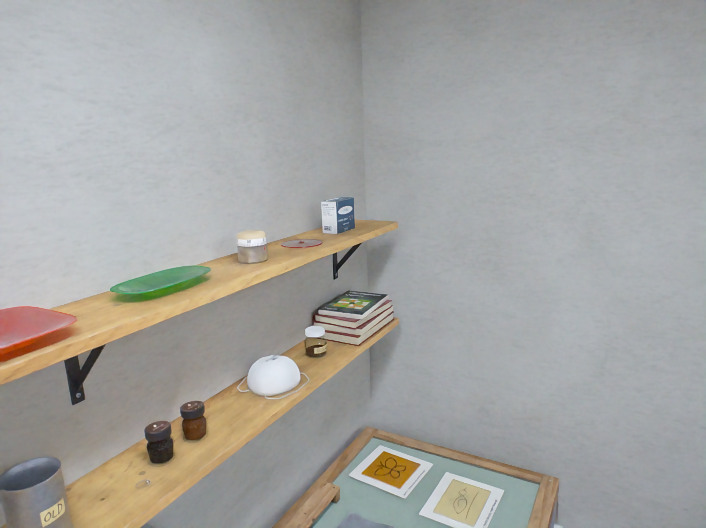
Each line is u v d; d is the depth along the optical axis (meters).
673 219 1.269
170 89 0.956
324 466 1.594
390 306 1.539
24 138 0.740
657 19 1.195
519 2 1.327
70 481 0.850
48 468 0.743
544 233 1.426
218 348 1.131
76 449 0.855
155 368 0.984
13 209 0.735
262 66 1.176
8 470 0.714
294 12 1.261
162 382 1.002
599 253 1.369
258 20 1.150
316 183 1.414
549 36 1.311
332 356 1.311
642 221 1.303
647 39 1.213
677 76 1.201
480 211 1.500
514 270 1.490
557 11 1.290
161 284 0.891
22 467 0.730
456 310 1.608
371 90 1.580
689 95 1.198
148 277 0.889
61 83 0.779
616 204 1.323
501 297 1.527
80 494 0.822
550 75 1.330
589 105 1.302
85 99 0.814
